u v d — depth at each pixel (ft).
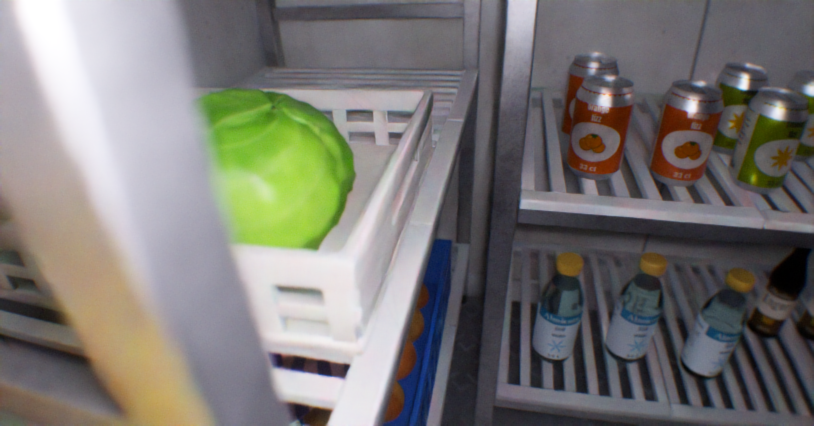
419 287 1.274
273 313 0.916
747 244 3.160
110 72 0.226
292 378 0.933
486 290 2.028
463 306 3.866
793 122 1.505
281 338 0.952
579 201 1.704
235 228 0.936
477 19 2.632
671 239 3.284
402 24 2.877
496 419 2.976
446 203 3.540
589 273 3.608
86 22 0.206
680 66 2.638
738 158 1.704
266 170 0.923
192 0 2.361
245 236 0.952
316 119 1.077
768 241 1.597
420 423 1.977
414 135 1.293
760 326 2.544
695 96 1.569
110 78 0.226
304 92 1.660
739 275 2.078
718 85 1.905
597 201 1.699
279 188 0.929
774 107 1.524
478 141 3.202
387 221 1.051
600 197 1.722
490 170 3.305
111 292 0.279
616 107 1.639
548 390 2.397
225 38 2.696
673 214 1.624
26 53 0.193
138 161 0.253
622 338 2.417
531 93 2.807
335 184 1.026
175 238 0.290
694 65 2.610
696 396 2.293
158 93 0.262
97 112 0.221
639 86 2.761
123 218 0.248
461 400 3.111
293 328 0.958
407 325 1.139
